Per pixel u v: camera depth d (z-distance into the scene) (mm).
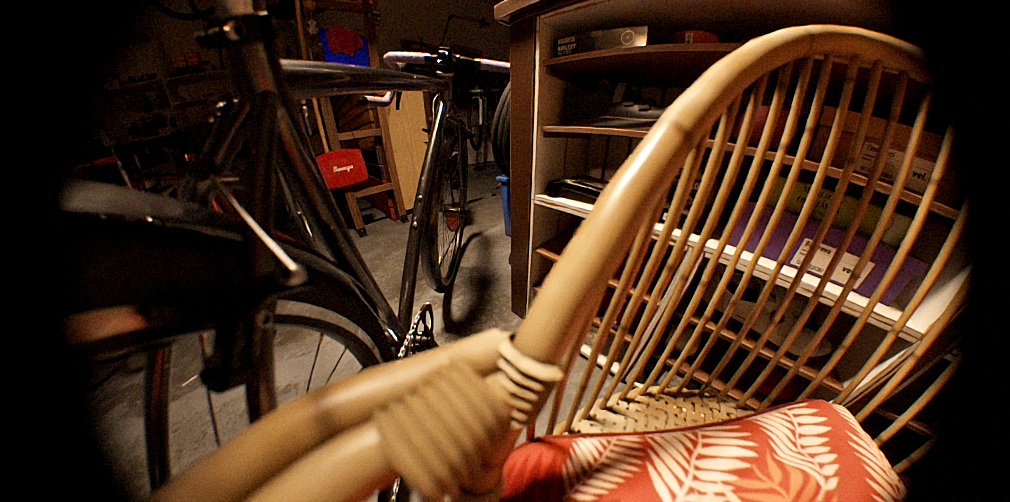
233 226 78
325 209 160
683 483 97
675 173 88
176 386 403
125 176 345
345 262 206
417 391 62
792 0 131
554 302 84
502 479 96
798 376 323
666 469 108
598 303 120
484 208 1941
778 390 181
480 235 1454
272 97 88
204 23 862
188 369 467
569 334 85
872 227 167
